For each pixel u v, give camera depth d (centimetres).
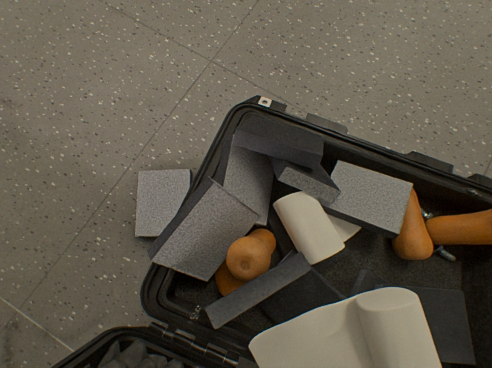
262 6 59.8
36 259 47.3
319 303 37.7
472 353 36.4
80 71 55.9
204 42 57.6
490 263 40.3
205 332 34.2
